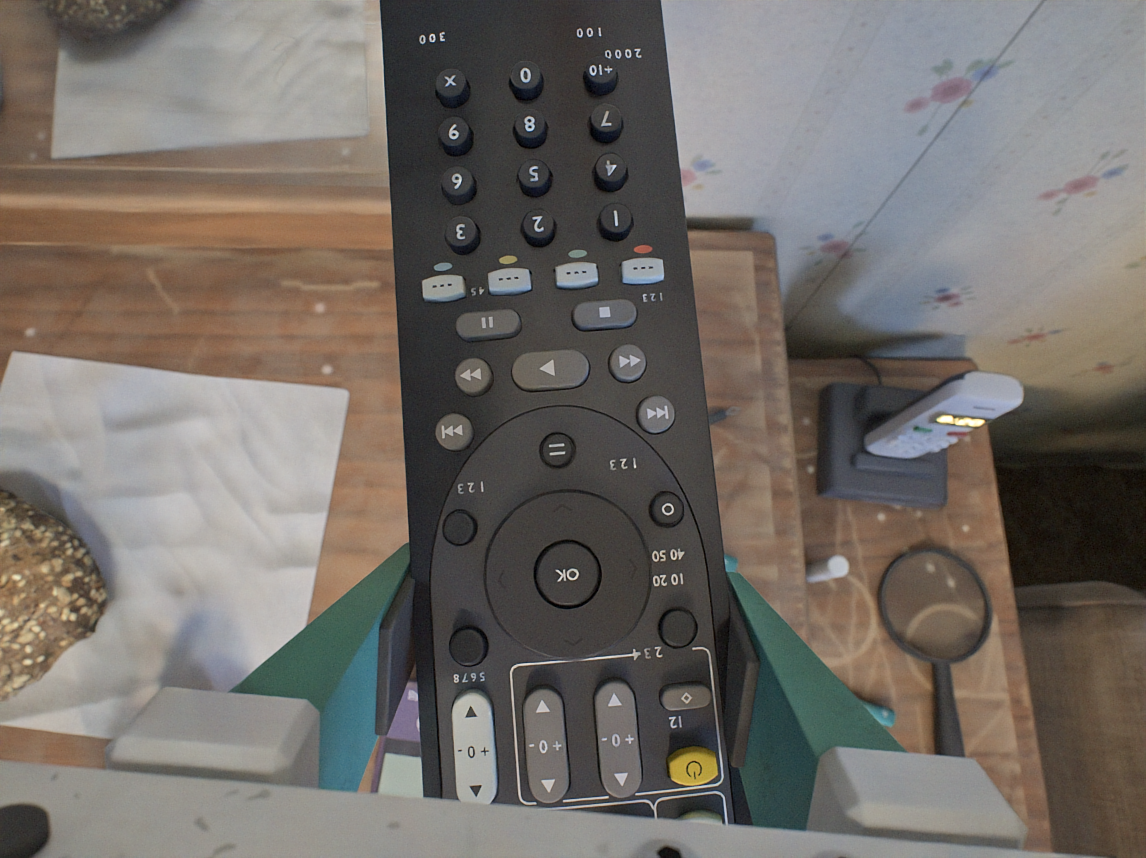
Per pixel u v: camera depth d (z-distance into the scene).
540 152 0.149
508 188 0.148
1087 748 0.671
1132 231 0.582
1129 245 0.603
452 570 0.138
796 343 0.794
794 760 0.102
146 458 0.483
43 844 0.063
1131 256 0.620
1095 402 0.999
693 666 0.135
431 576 0.138
